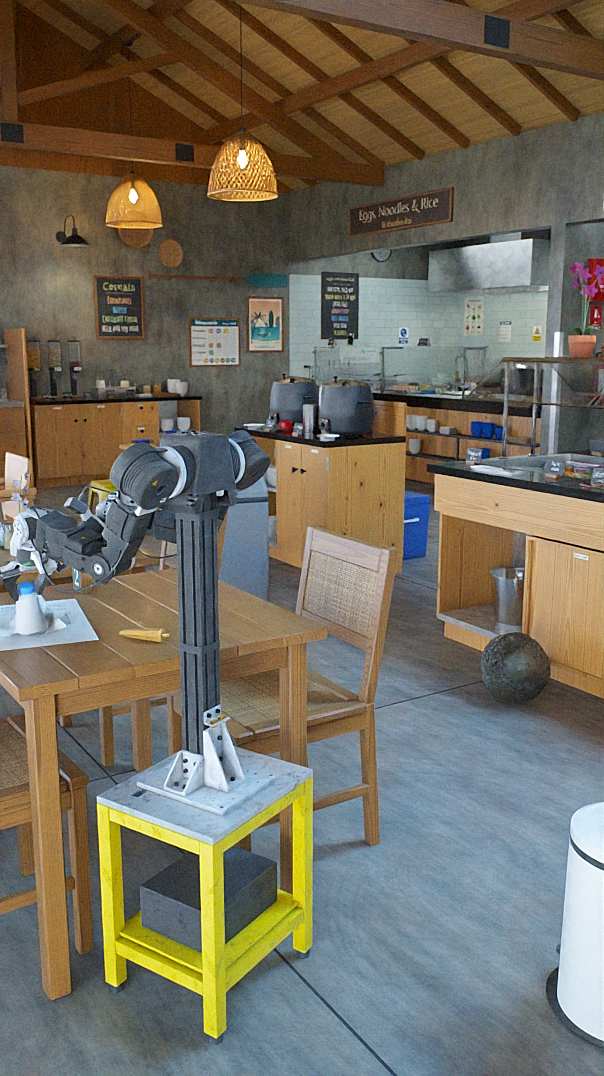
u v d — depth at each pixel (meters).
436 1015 2.019
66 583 2.902
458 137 8.195
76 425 9.326
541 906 2.409
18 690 1.855
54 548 1.947
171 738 2.739
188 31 8.272
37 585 2.111
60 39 9.174
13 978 2.137
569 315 7.682
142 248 9.984
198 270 10.368
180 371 10.464
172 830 1.889
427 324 12.205
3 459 8.998
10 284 9.325
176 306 10.304
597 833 1.919
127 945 2.039
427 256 12.013
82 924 2.205
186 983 1.947
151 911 2.056
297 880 2.165
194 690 1.997
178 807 1.952
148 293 10.107
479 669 4.151
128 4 7.715
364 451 5.569
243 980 2.130
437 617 4.569
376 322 11.769
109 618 2.327
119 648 2.099
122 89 9.579
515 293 11.588
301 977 2.139
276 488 5.985
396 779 3.108
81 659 2.026
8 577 2.025
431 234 8.831
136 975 2.147
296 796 2.082
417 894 2.461
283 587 5.539
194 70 8.171
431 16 4.758
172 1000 2.066
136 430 9.674
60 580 2.890
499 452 8.617
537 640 3.972
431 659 4.282
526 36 5.106
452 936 2.287
